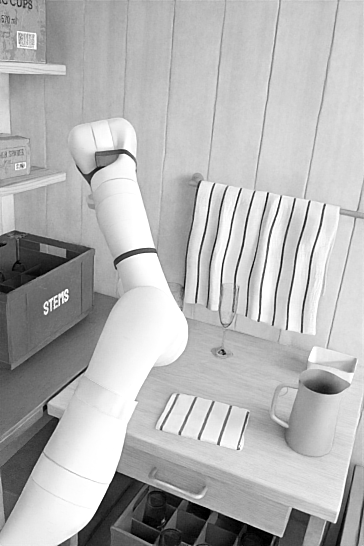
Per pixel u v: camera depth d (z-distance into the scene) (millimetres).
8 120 1724
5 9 1261
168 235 1632
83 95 1593
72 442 595
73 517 583
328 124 1332
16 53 1330
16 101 1694
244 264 1466
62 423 616
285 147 1396
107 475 608
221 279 1504
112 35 1486
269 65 1342
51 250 1843
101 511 1802
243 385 1362
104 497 1861
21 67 1347
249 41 1342
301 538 1686
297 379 1412
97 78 1550
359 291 1445
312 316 1431
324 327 1523
